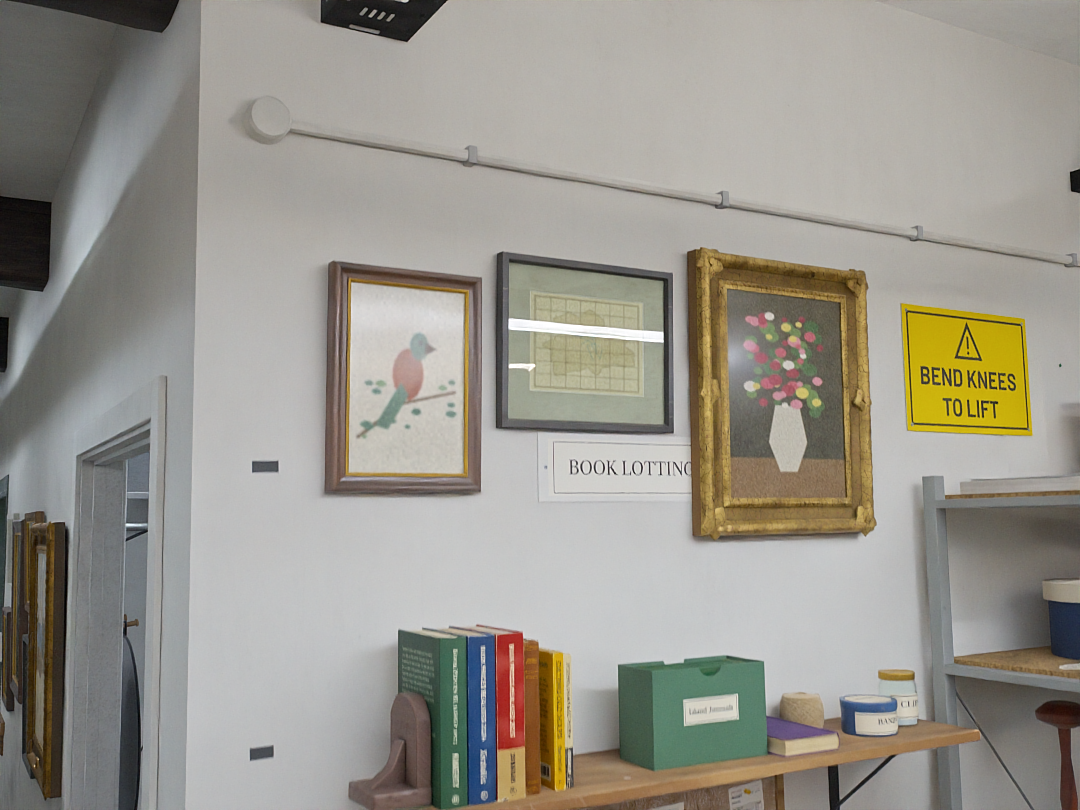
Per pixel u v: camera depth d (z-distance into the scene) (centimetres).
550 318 186.6
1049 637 246.7
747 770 169.9
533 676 156.6
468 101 184.8
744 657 202.2
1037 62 267.0
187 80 170.3
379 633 167.1
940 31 249.5
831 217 222.5
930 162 243.1
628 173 200.3
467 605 175.0
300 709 159.8
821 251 223.1
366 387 167.7
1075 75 274.5
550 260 185.8
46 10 238.2
